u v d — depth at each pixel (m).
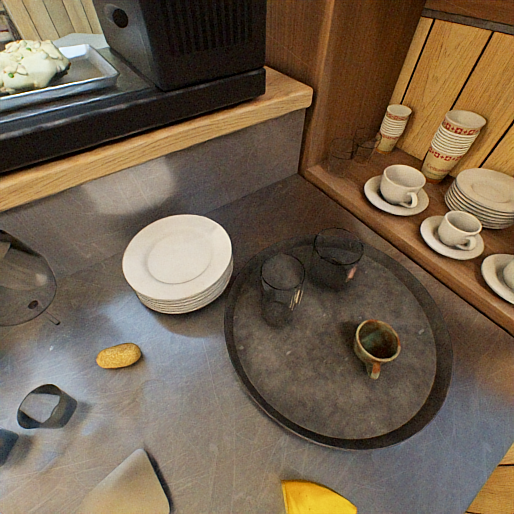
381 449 0.337
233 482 0.337
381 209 0.593
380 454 0.353
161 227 0.528
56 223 0.454
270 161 0.653
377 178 0.659
